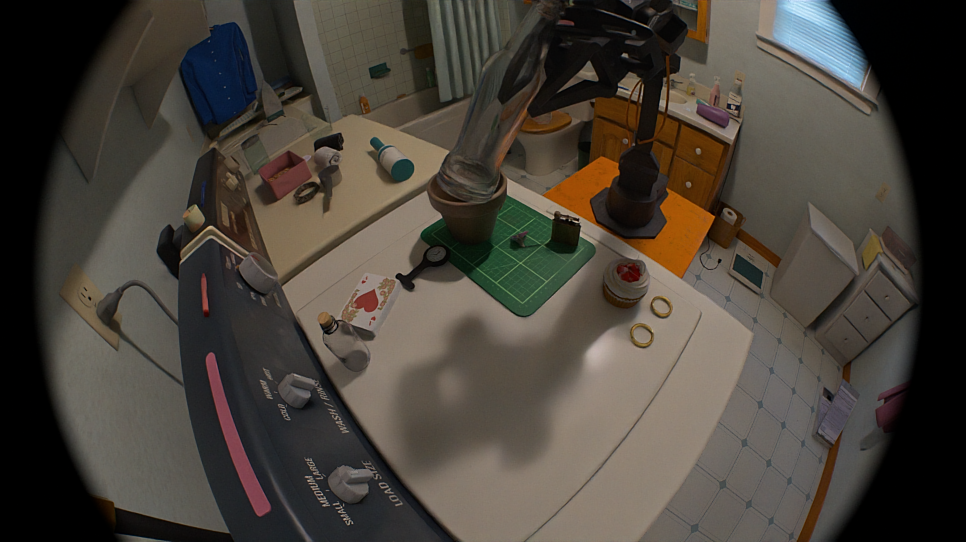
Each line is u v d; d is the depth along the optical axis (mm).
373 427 334
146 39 180
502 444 313
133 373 193
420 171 713
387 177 715
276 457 186
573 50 189
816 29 417
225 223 461
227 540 127
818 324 1103
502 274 460
